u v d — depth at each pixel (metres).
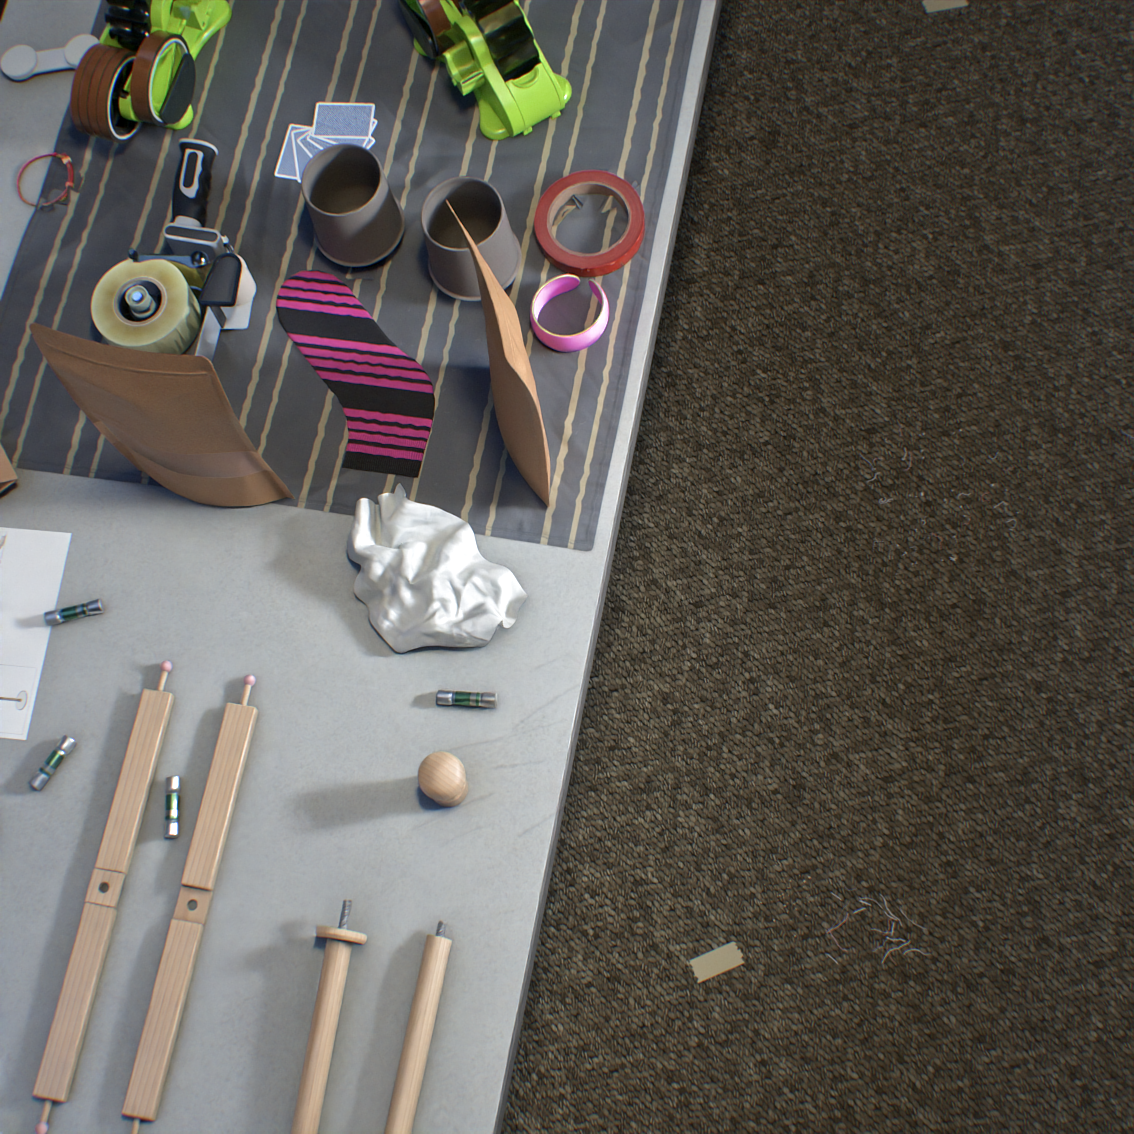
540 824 1.696
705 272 2.698
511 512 1.800
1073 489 2.531
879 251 2.680
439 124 1.954
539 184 1.917
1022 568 2.502
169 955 1.679
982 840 2.387
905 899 2.373
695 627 2.522
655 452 2.613
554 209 1.893
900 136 2.739
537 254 1.890
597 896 2.415
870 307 2.653
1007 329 2.619
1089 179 2.684
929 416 2.588
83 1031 1.670
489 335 1.696
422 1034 1.624
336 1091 1.636
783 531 2.554
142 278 1.868
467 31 1.869
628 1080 2.334
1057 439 2.557
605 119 1.935
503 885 1.681
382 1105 1.628
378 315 1.886
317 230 1.857
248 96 1.990
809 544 2.544
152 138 1.985
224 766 1.733
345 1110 1.630
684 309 2.682
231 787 1.726
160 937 1.698
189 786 1.743
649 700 2.495
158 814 1.737
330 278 1.903
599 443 1.814
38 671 1.796
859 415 2.599
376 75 1.982
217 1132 1.635
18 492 1.863
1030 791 2.402
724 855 2.415
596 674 2.514
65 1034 1.665
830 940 2.366
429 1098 1.626
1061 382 2.584
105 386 1.607
